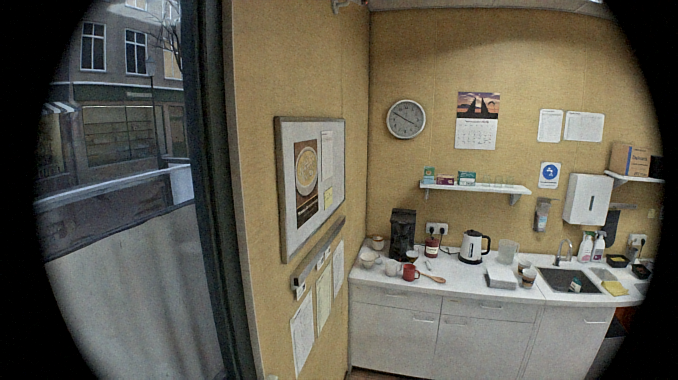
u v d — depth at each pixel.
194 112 0.548
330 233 1.290
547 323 1.587
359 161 1.974
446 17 1.902
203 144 0.564
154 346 0.647
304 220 0.997
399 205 2.309
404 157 2.208
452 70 1.978
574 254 2.036
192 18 0.502
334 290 1.513
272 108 0.758
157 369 0.656
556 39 1.746
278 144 0.783
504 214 2.114
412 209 2.289
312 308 1.175
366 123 2.147
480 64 1.920
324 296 1.340
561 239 2.040
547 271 1.889
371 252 2.173
